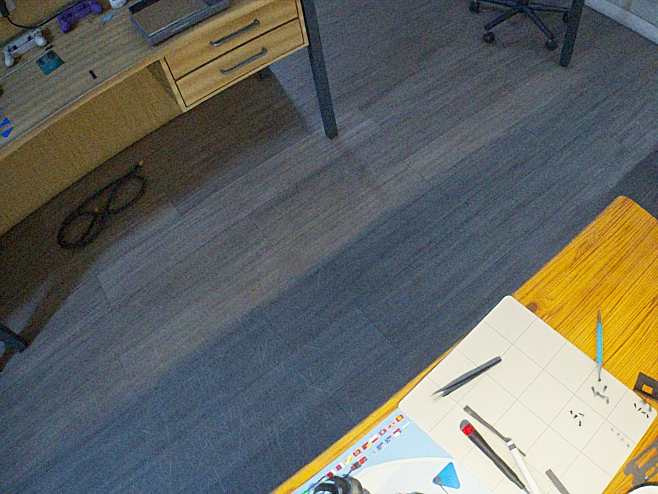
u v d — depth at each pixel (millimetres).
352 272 1661
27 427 1344
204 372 1471
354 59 2306
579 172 1882
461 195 1829
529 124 2031
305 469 639
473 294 1606
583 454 637
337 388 1444
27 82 1185
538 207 1792
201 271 1675
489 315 759
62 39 1302
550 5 2386
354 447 654
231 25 1343
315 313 1581
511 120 2045
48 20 1386
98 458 1305
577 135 1994
